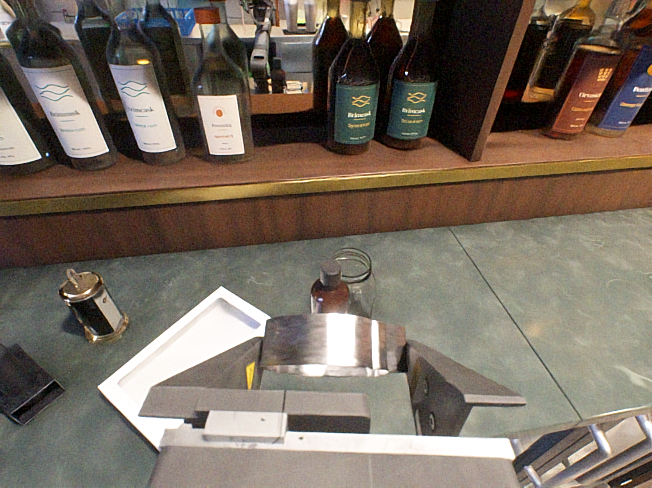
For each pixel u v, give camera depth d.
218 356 0.154
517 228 0.722
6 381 0.394
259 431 0.096
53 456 0.394
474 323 0.542
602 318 0.554
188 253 0.647
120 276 0.600
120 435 0.411
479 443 0.098
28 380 0.417
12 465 0.386
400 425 0.426
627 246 0.687
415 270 0.625
